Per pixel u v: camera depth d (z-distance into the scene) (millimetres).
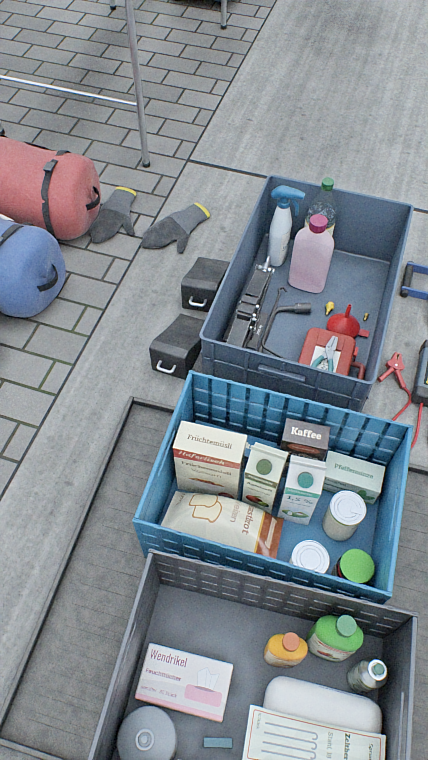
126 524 1339
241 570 1158
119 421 1458
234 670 1169
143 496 1121
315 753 991
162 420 1483
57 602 1248
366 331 1626
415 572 1282
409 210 1599
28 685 1164
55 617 1232
